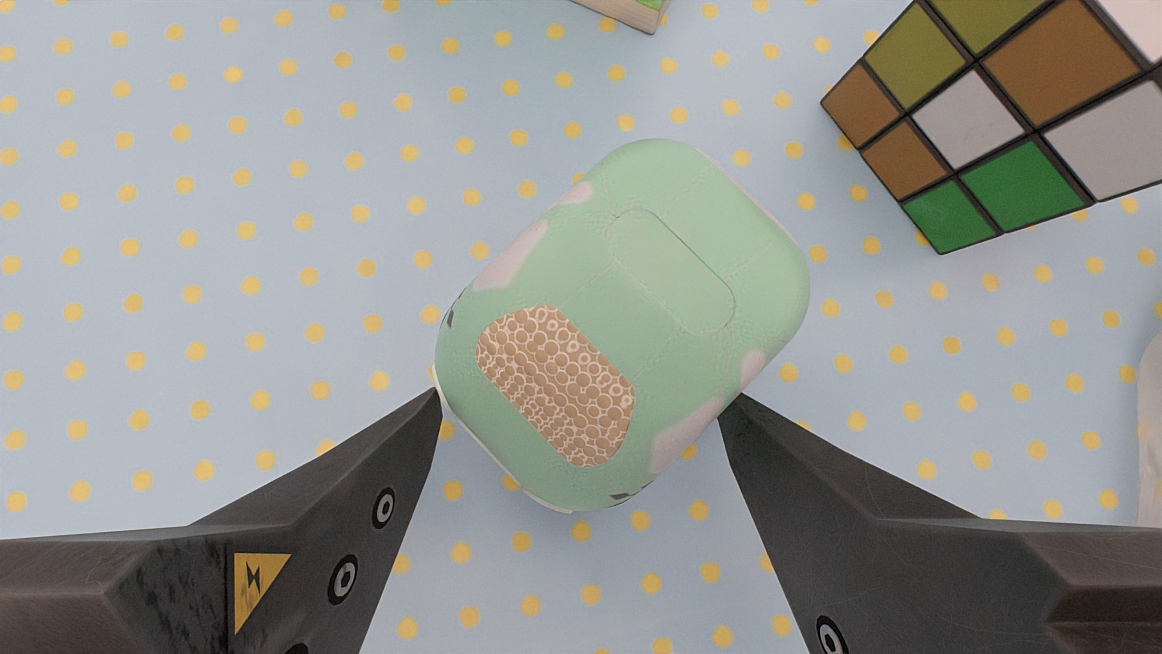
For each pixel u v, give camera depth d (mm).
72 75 164
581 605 146
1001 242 164
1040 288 162
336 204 160
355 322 155
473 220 161
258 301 156
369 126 164
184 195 159
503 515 149
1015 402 157
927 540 60
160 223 158
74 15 166
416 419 108
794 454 88
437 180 162
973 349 159
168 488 148
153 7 168
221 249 157
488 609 145
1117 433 157
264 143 162
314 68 166
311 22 168
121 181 159
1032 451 155
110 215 158
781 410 155
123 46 165
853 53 172
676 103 168
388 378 153
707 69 169
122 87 164
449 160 163
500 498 150
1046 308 161
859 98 153
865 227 163
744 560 149
